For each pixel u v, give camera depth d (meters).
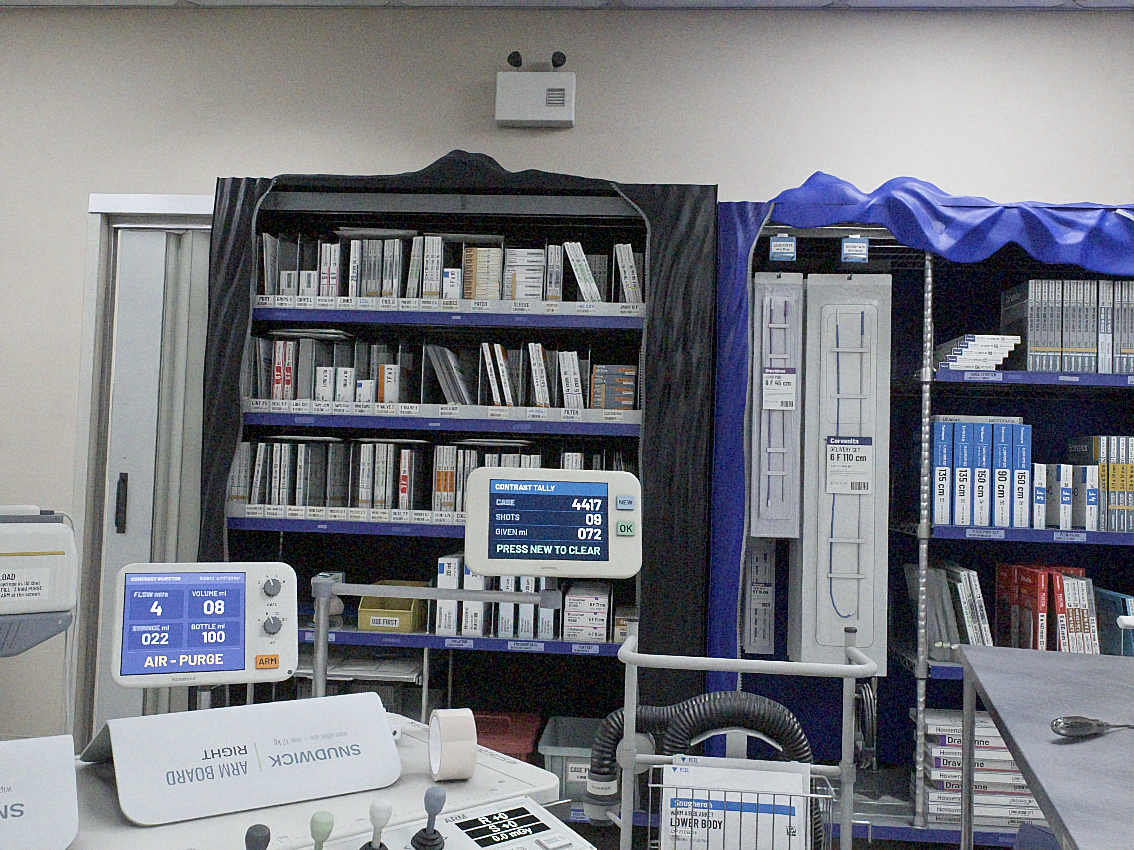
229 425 3.191
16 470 4.067
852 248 3.129
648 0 3.915
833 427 3.183
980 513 3.098
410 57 4.035
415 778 1.417
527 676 3.771
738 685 3.046
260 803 1.273
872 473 3.163
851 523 3.163
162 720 1.300
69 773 1.164
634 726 2.015
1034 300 3.122
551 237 3.836
